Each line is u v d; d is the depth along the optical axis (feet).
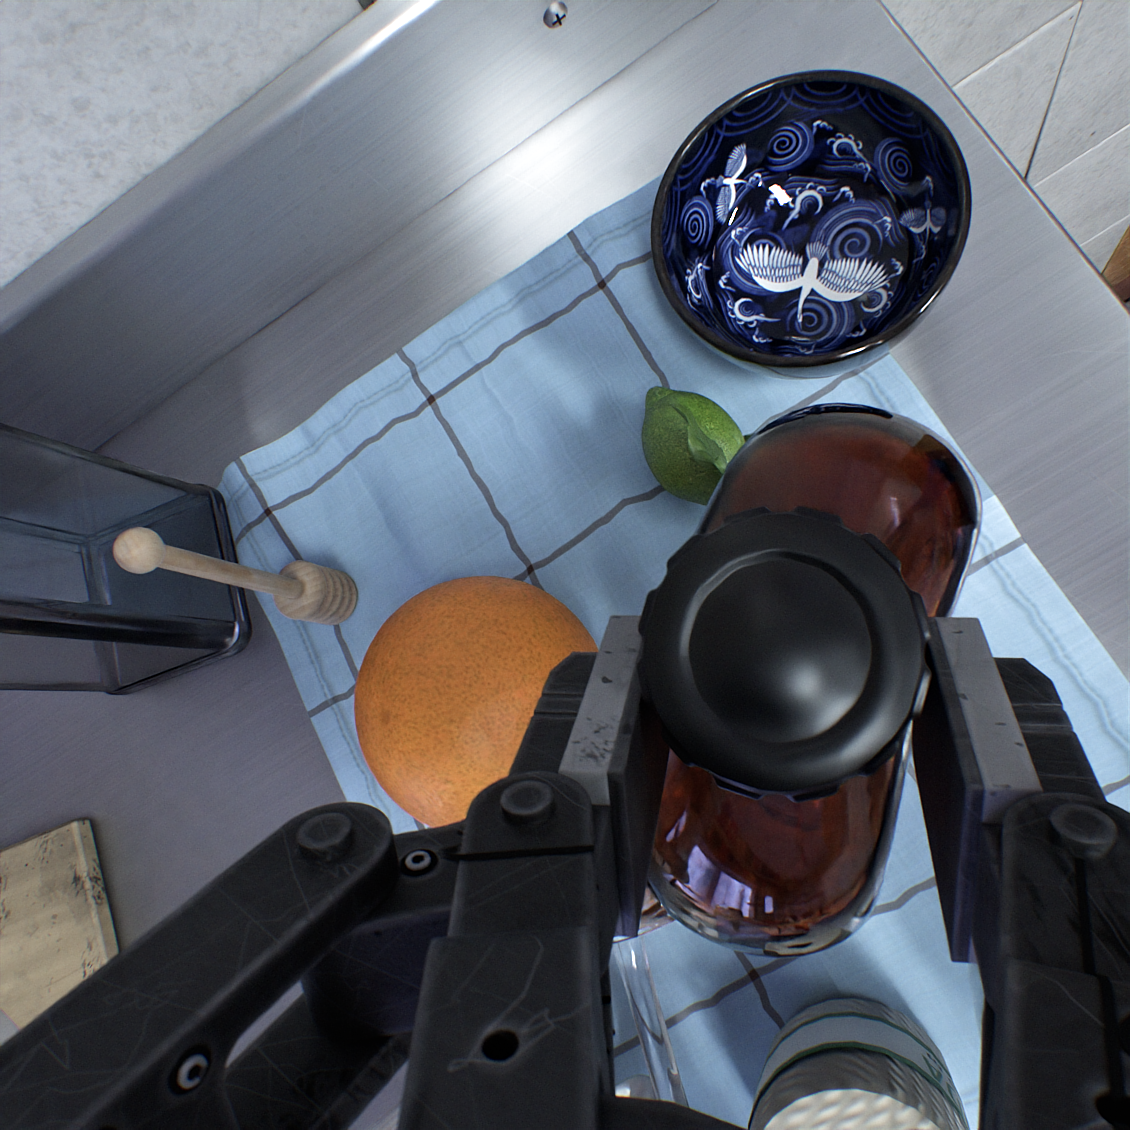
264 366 1.258
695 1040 0.996
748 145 1.007
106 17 0.864
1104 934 0.240
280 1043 0.312
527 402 1.140
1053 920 0.246
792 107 0.973
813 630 0.336
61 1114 0.223
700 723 0.345
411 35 0.977
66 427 1.237
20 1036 0.244
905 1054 0.809
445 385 1.180
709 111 1.142
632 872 0.343
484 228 1.200
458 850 0.316
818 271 1.043
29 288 1.039
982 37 1.620
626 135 1.166
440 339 1.191
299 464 1.217
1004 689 0.346
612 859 0.334
